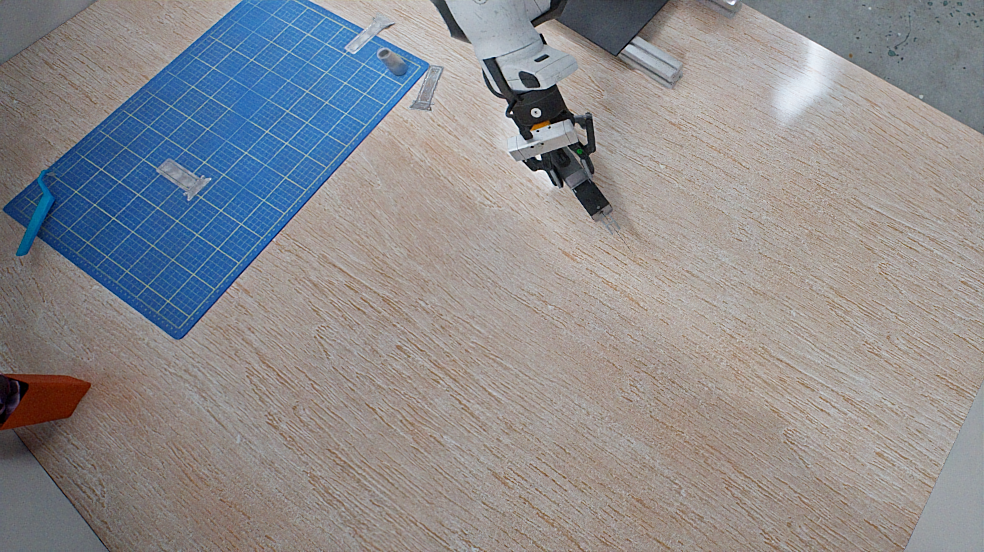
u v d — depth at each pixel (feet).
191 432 1.980
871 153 2.447
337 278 2.214
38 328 2.132
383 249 2.264
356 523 1.864
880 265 2.235
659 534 1.850
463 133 2.490
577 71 2.630
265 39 2.698
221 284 2.194
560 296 2.183
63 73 2.626
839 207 2.340
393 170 2.413
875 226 2.305
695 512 1.877
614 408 2.013
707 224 2.309
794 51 2.679
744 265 2.235
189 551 1.831
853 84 2.599
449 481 1.916
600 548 1.834
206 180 2.379
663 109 2.542
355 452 1.953
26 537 1.702
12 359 2.085
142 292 2.181
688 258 2.248
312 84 2.588
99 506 1.885
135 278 2.204
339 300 2.177
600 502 1.889
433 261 2.243
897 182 2.388
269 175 2.393
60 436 1.975
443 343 2.109
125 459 1.944
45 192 2.325
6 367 2.073
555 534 1.851
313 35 2.708
